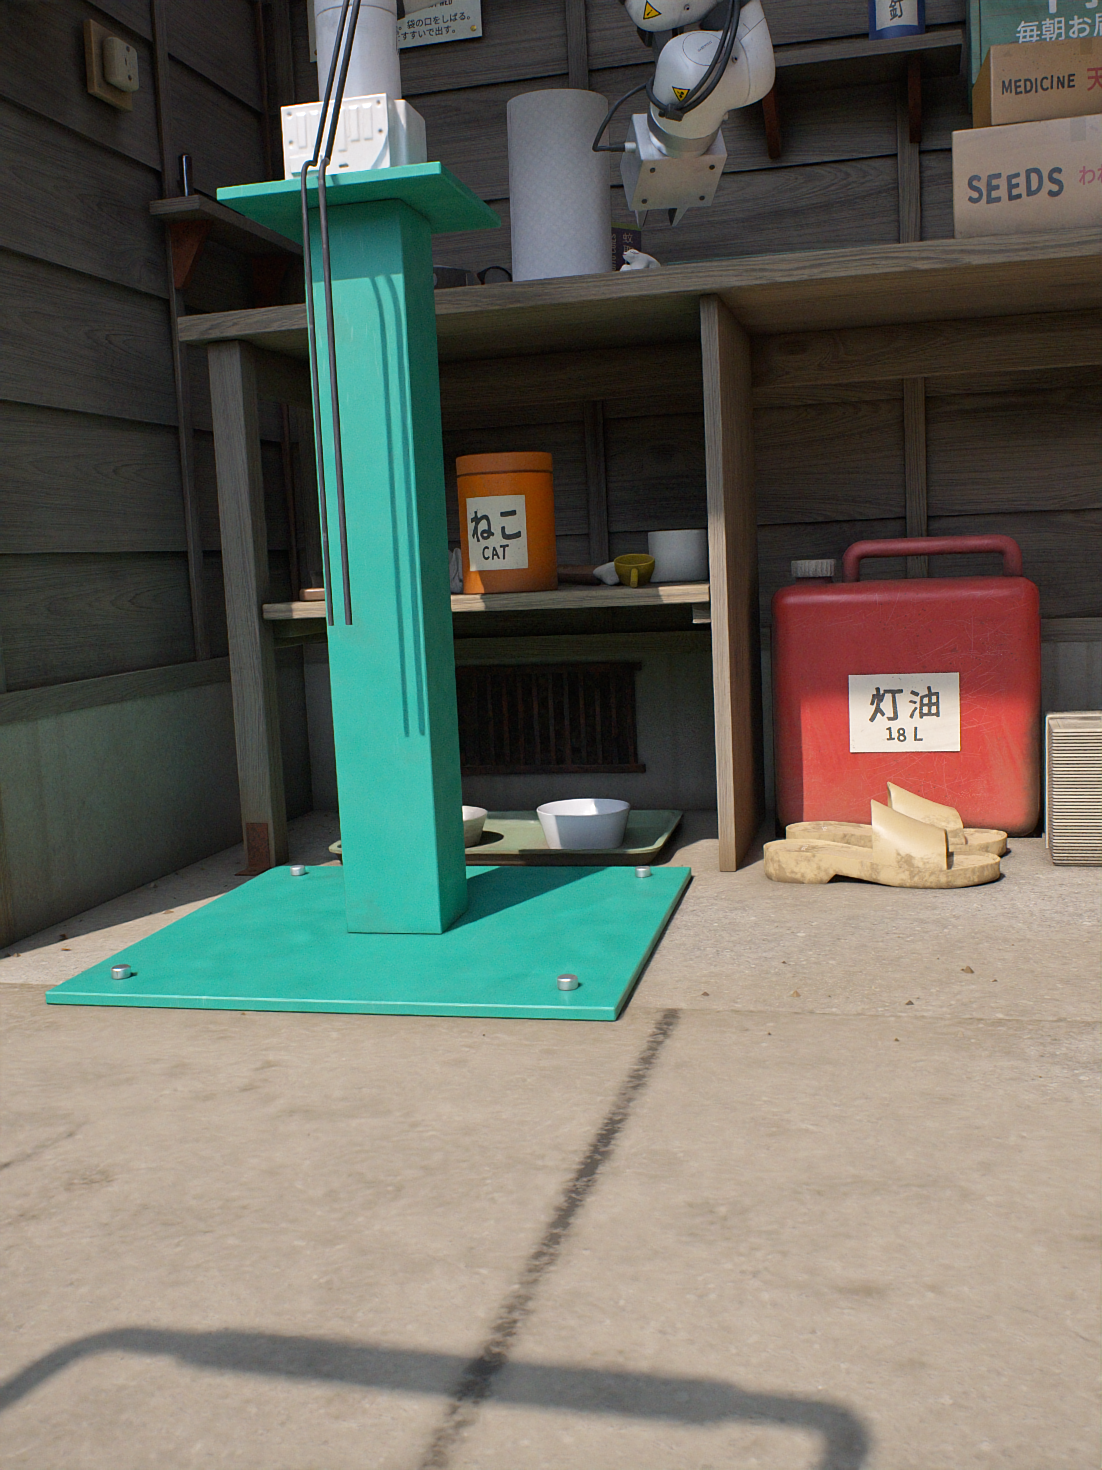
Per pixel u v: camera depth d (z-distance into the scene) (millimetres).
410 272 1343
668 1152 891
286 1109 994
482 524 1719
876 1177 840
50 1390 654
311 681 2220
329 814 2202
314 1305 723
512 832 1962
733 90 1392
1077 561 1917
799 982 1231
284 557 2187
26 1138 960
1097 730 1582
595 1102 980
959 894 1510
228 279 2007
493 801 2169
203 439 1940
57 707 1576
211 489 1955
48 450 1586
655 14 1376
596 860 1724
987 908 1446
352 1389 646
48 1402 644
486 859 1755
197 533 1896
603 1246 773
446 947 1353
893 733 1786
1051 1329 665
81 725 1625
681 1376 644
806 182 1944
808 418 1986
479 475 1713
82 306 1655
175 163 1860
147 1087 1049
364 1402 636
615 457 2062
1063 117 1478
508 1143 919
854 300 1674
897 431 1957
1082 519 1911
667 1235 782
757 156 1951
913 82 1808
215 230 1879
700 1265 746
